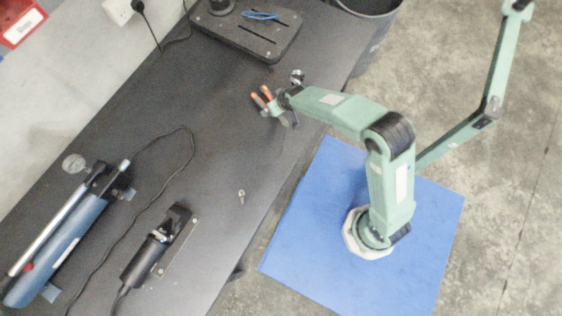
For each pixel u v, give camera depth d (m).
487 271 1.778
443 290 1.742
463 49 2.317
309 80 1.166
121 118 1.106
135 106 1.123
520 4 0.651
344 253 0.970
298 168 1.777
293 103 0.774
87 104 1.059
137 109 1.119
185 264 0.938
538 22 2.411
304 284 0.938
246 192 1.016
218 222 0.982
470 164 2.002
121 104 1.126
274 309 1.703
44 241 0.827
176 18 1.245
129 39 1.083
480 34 2.367
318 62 1.195
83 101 1.038
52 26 0.827
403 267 0.957
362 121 0.554
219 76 1.170
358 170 1.065
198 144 1.074
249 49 1.165
